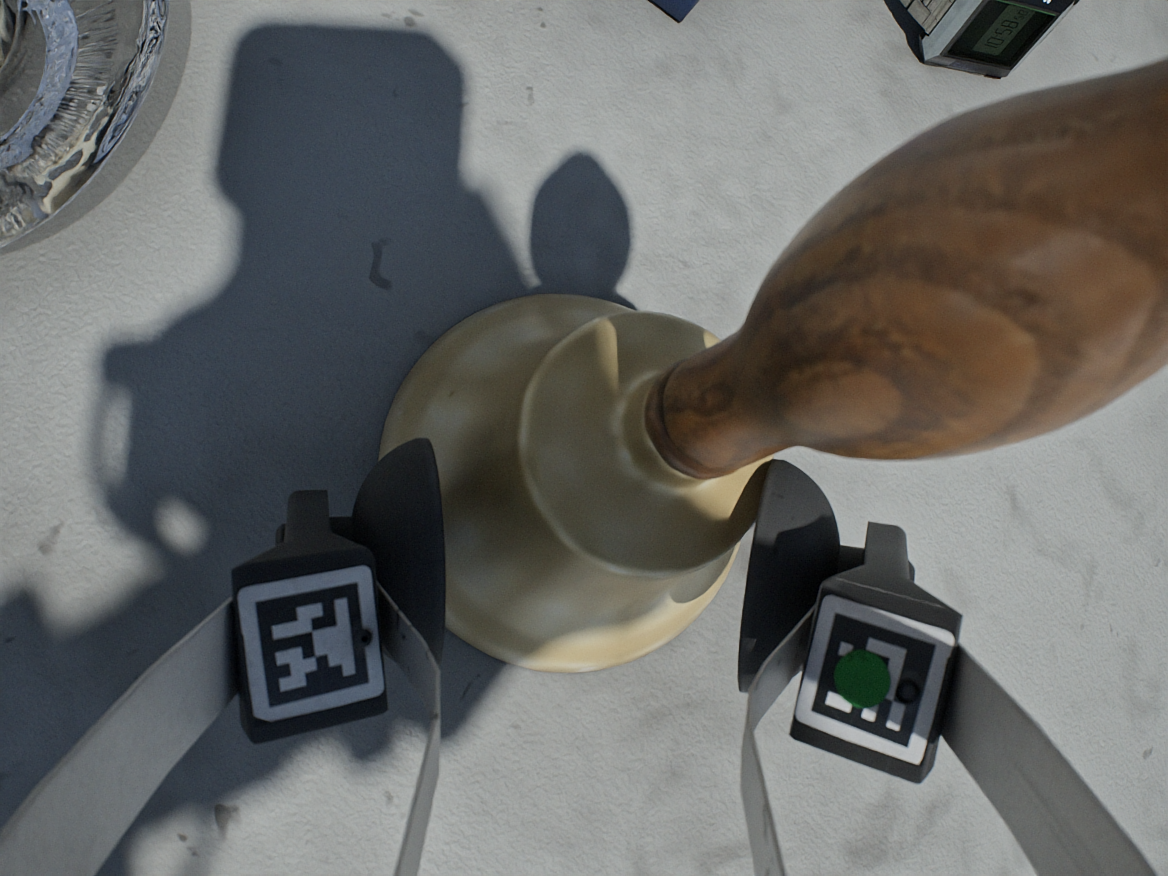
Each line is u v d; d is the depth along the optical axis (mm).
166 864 155
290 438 176
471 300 192
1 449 160
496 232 196
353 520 141
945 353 57
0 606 155
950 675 105
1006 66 242
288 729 108
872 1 242
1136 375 53
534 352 156
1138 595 231
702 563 140
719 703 191
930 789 202
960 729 103
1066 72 261
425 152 195
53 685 155
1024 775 86
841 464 210
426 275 190
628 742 184
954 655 104
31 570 157
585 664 179
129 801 79
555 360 138
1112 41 272
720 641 194
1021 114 51
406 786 170
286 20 191
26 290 166
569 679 183
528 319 182
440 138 197
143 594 163
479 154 199
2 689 152
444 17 202
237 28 188
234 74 186
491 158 199
